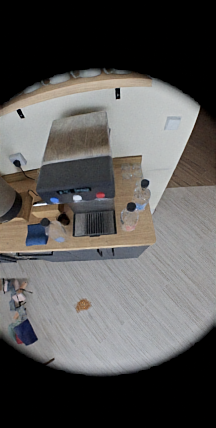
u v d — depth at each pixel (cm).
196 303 130.5
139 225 78.9
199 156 205.5
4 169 94.3
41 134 72.4
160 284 143.5
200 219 165.5
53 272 162.4
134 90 53.3
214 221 162.0
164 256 154.4
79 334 133.1
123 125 70.3
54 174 43.1
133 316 134.6
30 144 77.7
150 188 126.0
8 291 150.8
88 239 79.3
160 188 126.3
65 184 40.9
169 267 149.1
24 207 84.6
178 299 135.0
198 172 193.5
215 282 135.3
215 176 187.5
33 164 93.0
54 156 46.6
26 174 98.9
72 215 86.8
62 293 151.8
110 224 76.8
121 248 94.7
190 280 140.6
